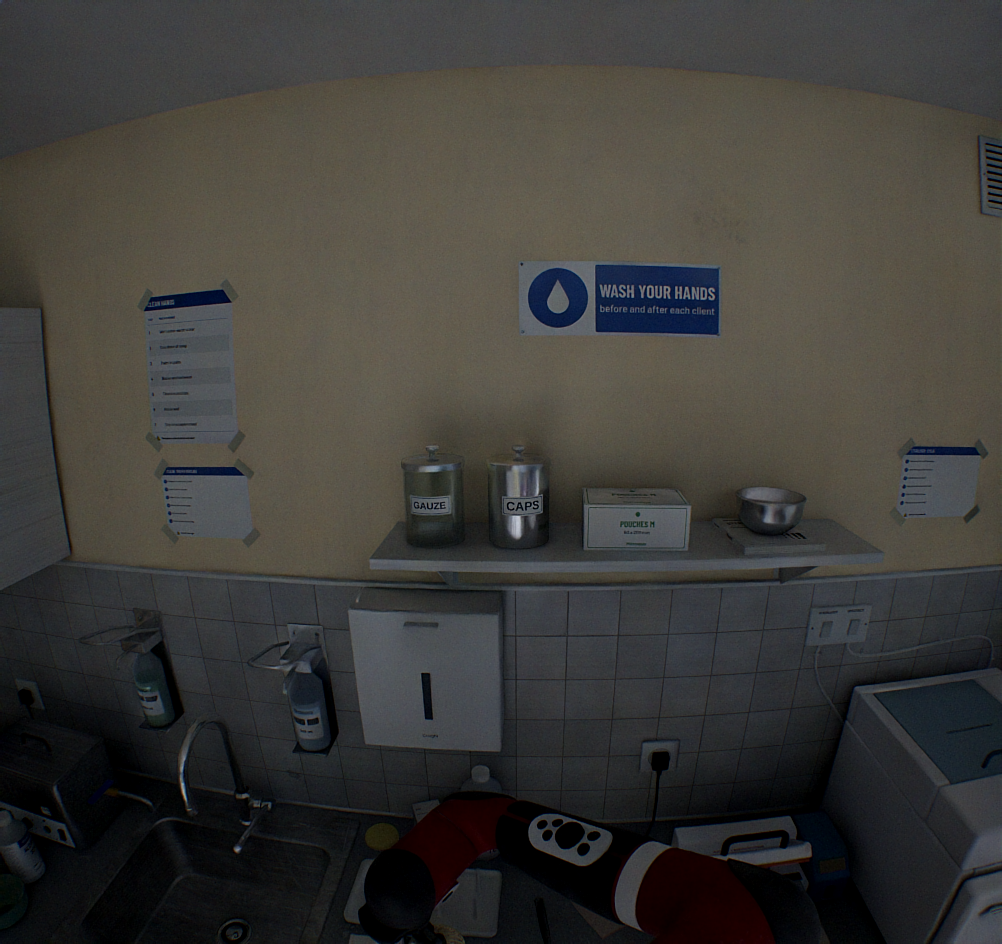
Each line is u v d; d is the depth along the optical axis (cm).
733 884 38.6
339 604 111.0
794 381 98.3
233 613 113.1
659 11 69.6
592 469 103.7
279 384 103.6
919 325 94.4
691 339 98.0
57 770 96.1
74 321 103.1
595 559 86.9
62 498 111.5
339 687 115.1
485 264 97.4
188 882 111.7
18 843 84.2
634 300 97.1
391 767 118.8
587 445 102.9
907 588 104.2
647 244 95.1
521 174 93.8
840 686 109.4
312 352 102.1
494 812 62.1
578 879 48.7
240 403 104.7
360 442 105.0
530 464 89.0
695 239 94.4
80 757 101.5
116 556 113.4
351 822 118.1
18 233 99.6
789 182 91.0
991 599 103.7
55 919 78.9
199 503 109.2
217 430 106.0
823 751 113.0
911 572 103.2
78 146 95.3
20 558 96.9
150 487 109.4
